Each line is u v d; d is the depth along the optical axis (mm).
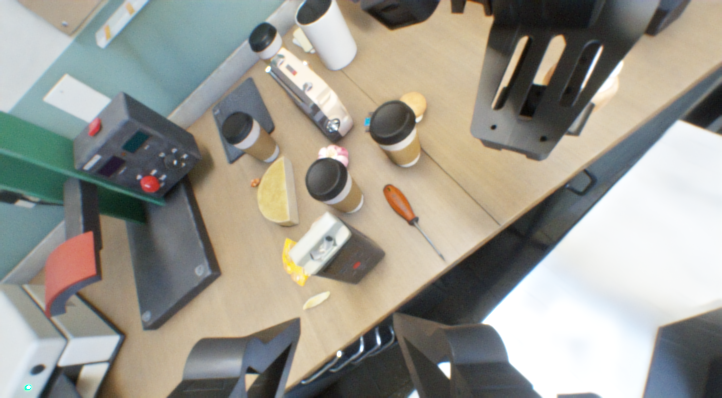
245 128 505
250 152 550
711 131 801
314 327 448
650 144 901
